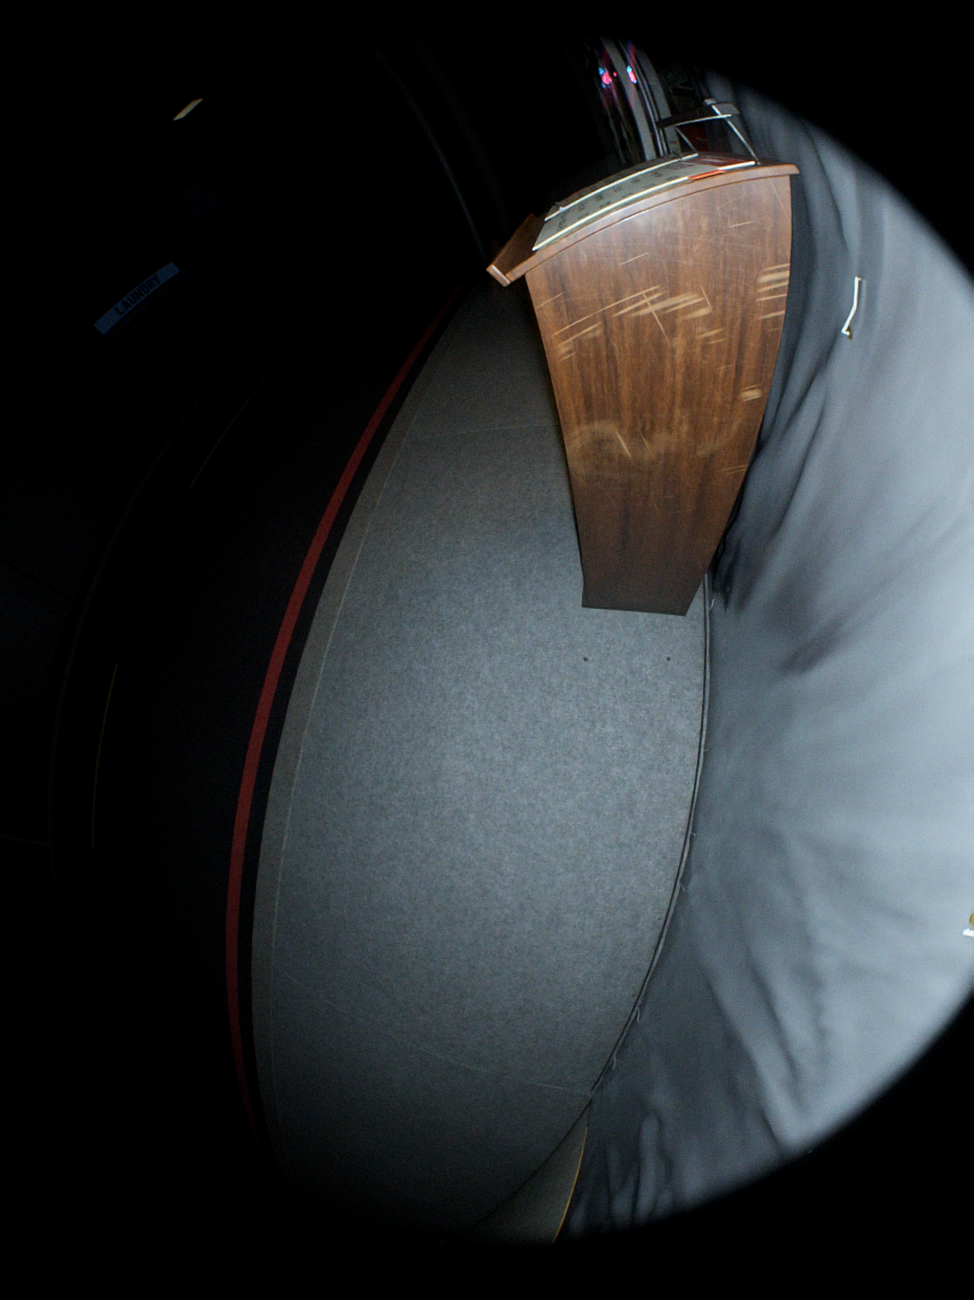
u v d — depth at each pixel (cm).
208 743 167.5
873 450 20.9
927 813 11.1
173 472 366.6
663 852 85.7
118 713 222.1
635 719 101.5
